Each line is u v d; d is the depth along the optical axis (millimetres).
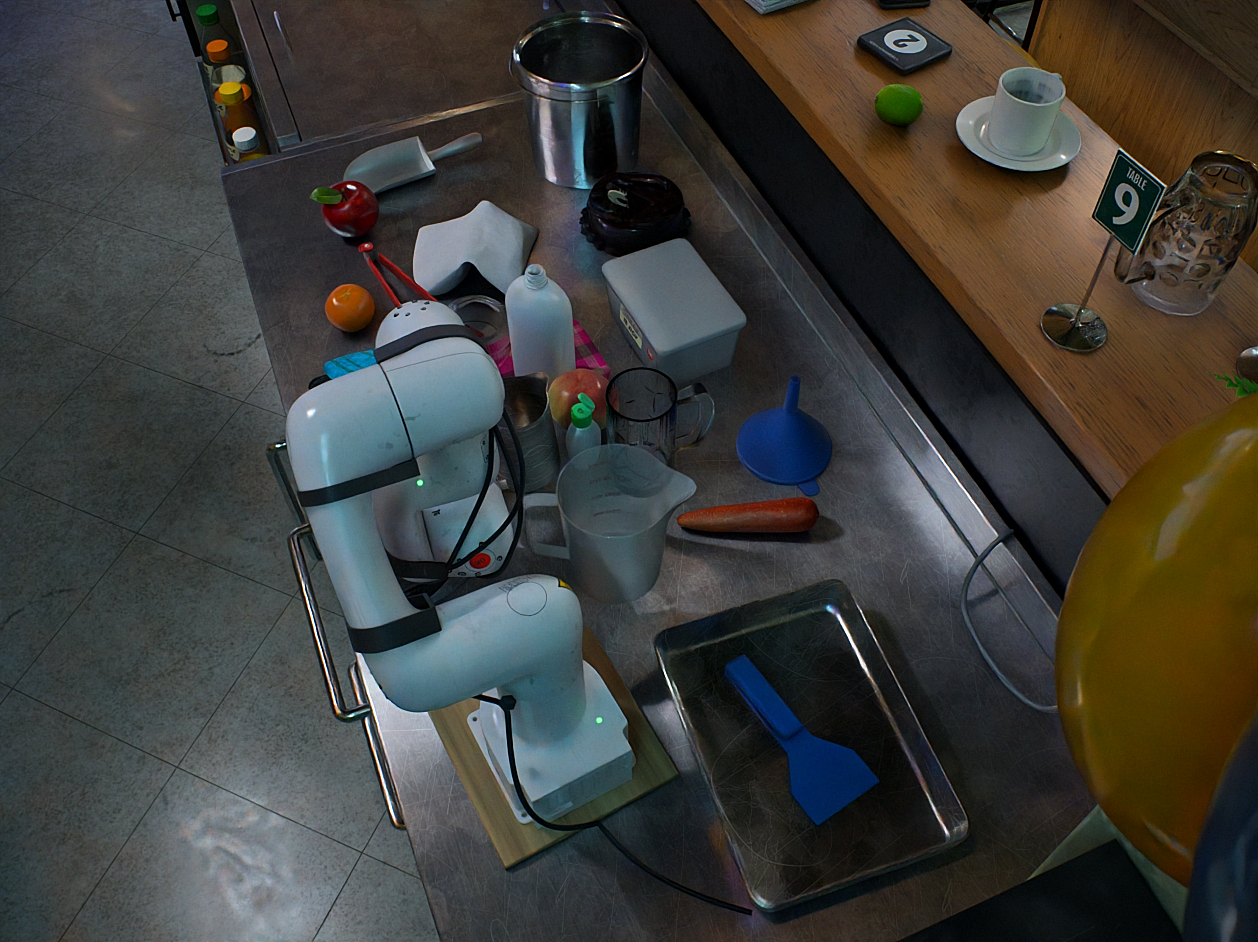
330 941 1852
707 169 1661
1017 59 1422
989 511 1220
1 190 3082
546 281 1281
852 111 1355
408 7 1975
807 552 1261
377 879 1916
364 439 842
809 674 1164
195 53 2207
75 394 2610
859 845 1052
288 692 2137
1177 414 1057
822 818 1065
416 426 854
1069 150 1279
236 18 1963
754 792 1086
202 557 2328
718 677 1163
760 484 1320
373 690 1162
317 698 2129
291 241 1592
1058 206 1244
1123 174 987
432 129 1749
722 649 1183
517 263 1518
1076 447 1067
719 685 1157
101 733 2085
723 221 1608
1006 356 1132
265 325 1490
